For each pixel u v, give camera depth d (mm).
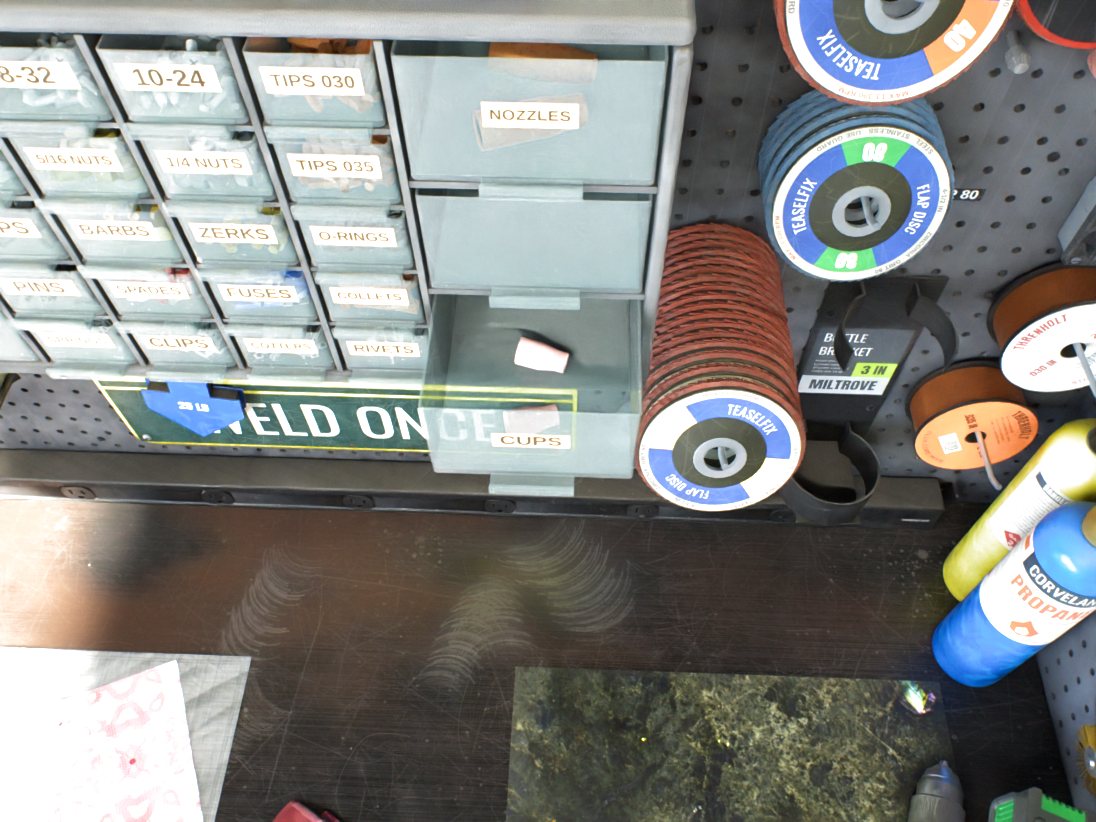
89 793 834
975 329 755
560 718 872
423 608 934
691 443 593
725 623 925
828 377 813
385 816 825
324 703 881
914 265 694
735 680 892
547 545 973
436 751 856
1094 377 662
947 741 859
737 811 825
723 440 590
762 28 533
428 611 932
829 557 965
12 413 923
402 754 854
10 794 834
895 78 453
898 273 702
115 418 924
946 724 868
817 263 590
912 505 941
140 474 964
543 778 841
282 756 854
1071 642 842
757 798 832
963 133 590
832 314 739
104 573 956
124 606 936
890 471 954
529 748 856
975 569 886
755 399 575
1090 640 811
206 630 922
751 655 906
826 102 545
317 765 849
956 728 867
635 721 870
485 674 896
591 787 837
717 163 619
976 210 645
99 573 956
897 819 821
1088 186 620
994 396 764
